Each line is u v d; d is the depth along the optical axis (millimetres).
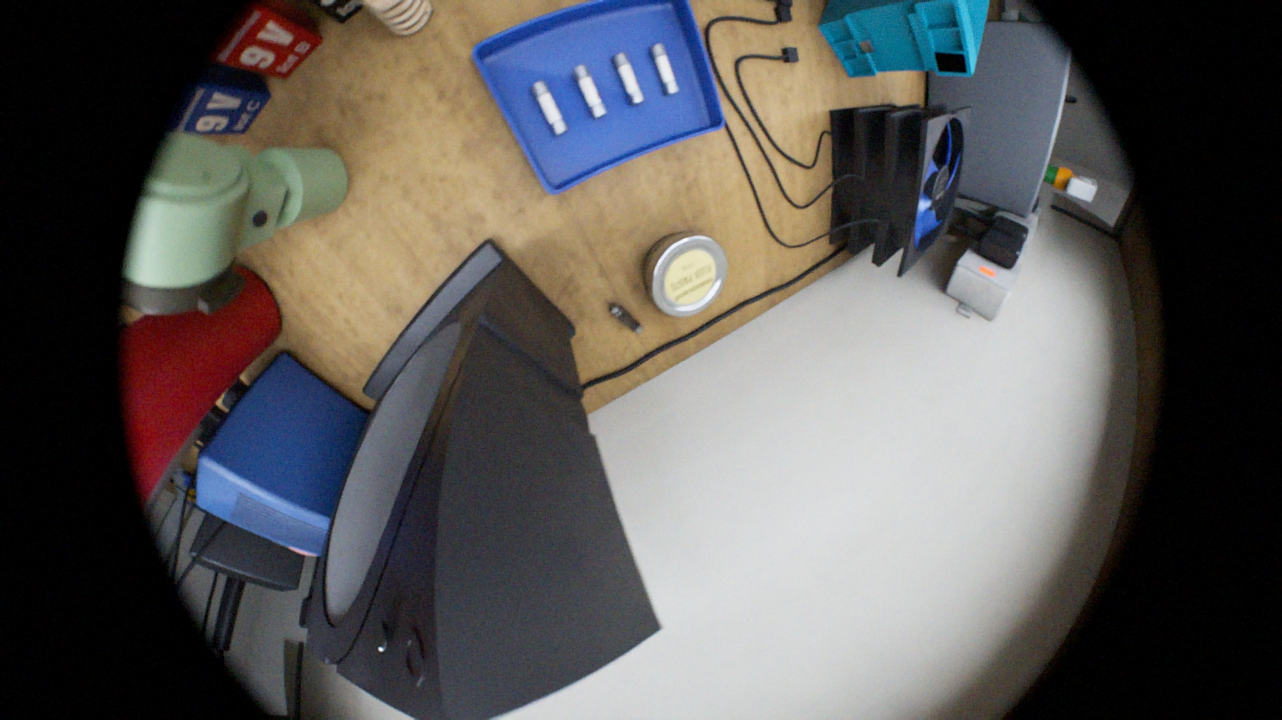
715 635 85
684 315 157
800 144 129
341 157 55
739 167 130
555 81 75
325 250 71
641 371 206
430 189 84
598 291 151
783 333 201
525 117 81
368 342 107
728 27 73
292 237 58
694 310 158
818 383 160
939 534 68
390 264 93
